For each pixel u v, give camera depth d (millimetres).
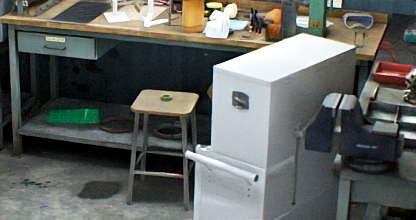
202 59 5765
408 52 4576
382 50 4606
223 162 3815
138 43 5882
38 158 5723
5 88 6335
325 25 5044
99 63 6024
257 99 3626
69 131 5638
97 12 5501
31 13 5508
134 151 5050
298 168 3855
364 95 4036
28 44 5457
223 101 3745
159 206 5123
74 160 5688
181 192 5272
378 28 5167
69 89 6164
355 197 3508
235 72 3666
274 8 5470
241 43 4974
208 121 5746
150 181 5408
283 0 4957
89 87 6107
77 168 5584
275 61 3777
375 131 3316
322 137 3385
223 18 5019
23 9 5591
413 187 3303
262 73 3647
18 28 5458
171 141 5478
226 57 5705
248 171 3737
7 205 5163
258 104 3629
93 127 5689
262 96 3606
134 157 5059
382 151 3319
